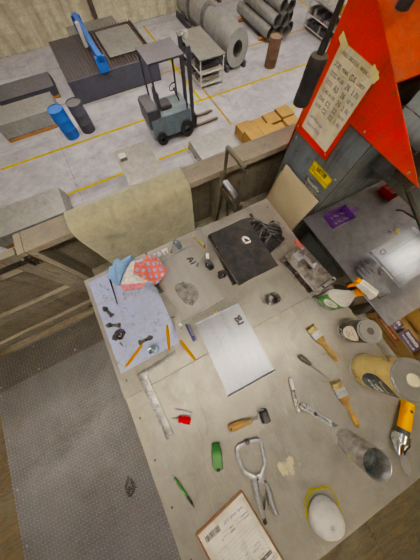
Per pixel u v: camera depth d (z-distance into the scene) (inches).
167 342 32.72
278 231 39.46
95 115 290.60
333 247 40.73
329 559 53.02
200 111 293.41
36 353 69.14
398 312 36.52
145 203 38.41
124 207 37.52
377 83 24.31
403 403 29.41
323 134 33.22
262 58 335.00
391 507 56.37
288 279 36.46
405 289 37.91
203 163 41.67
